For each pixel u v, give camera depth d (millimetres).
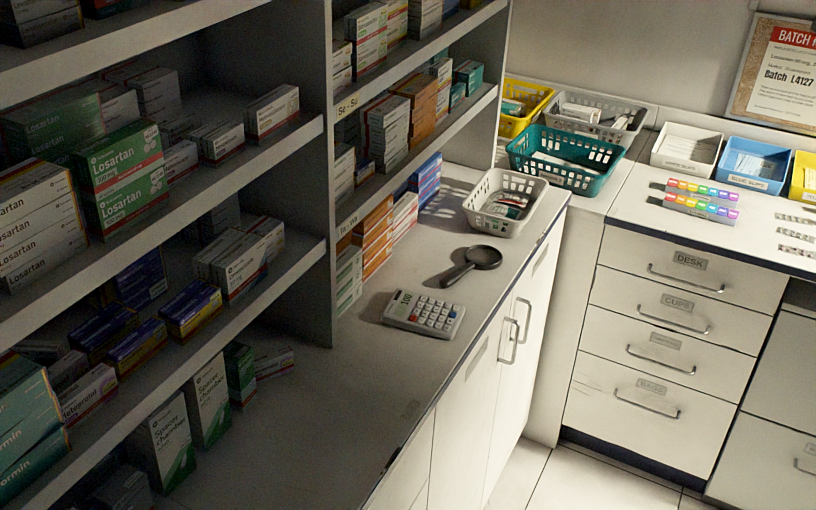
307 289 1312
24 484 800
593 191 1937
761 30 2051
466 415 1554
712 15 2102
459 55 1827
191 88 1163
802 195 1961
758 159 2164
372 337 1392
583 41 2309
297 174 1189
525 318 1834
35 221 728
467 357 1420
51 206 740
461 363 1366
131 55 739
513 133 2217
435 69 1529
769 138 2172
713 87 2194
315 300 1316
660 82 2259
